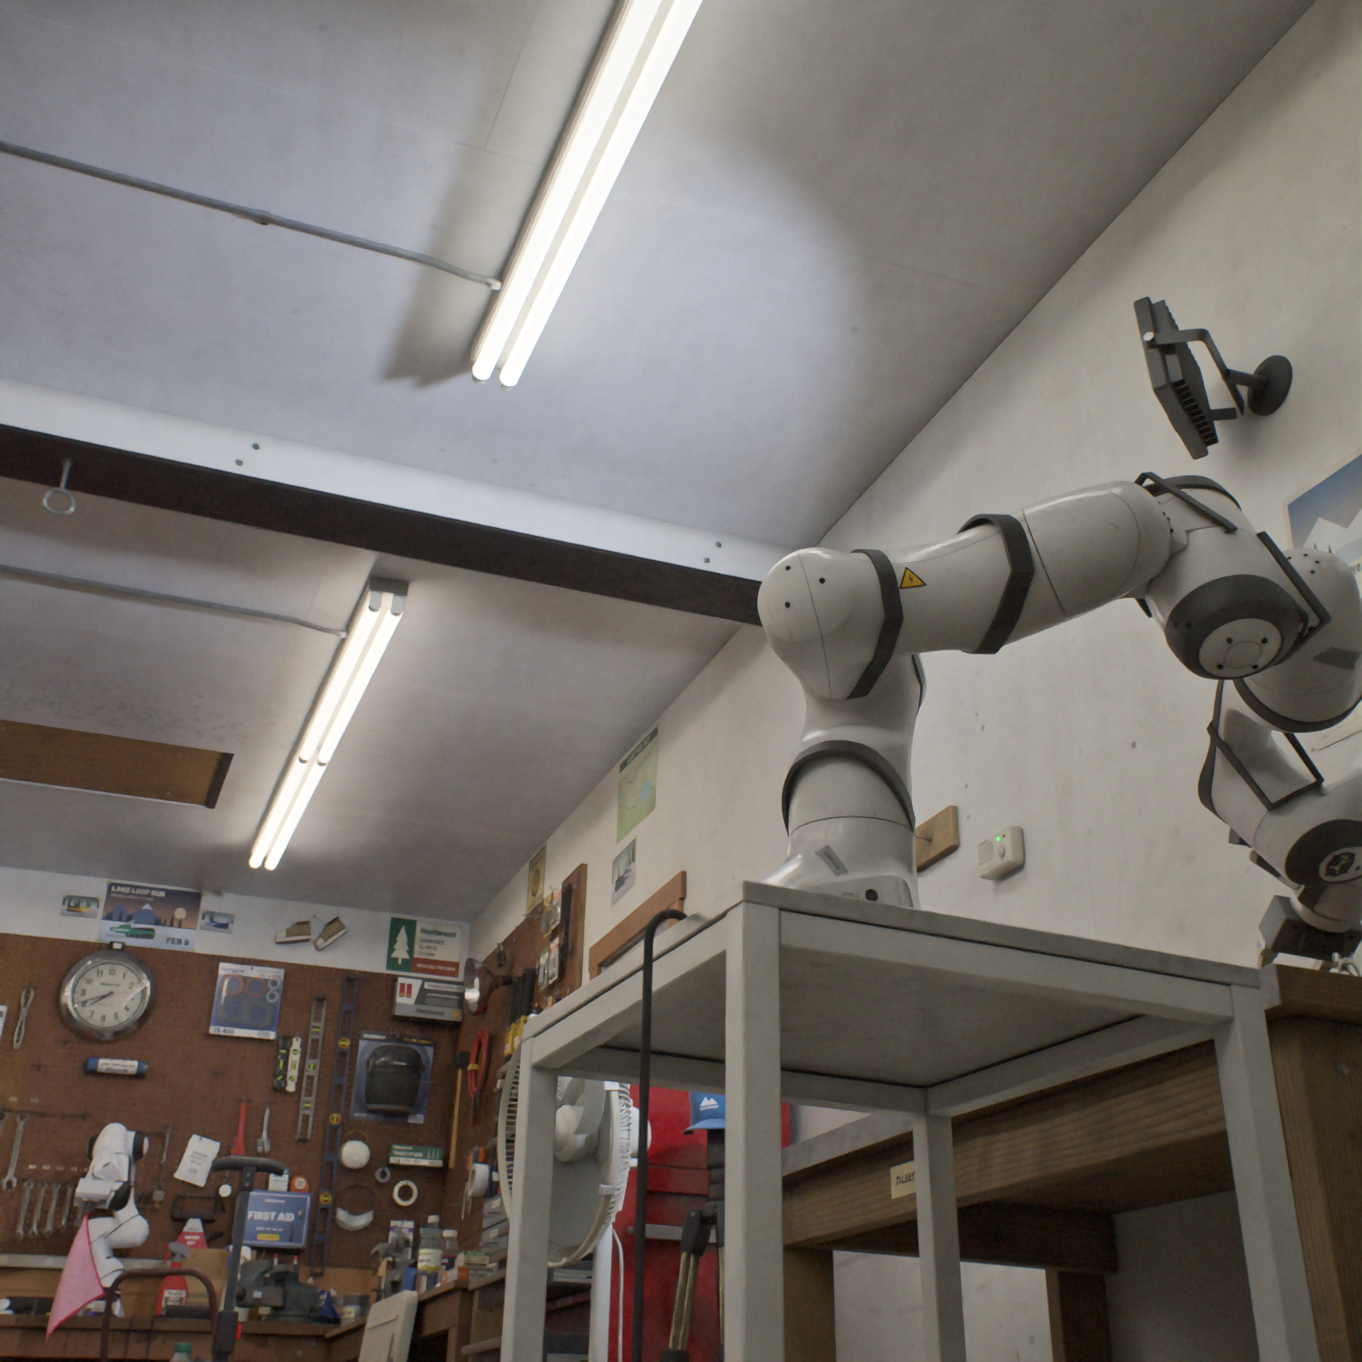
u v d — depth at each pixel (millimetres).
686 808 5137
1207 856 2710
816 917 1150
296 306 3646
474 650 5144
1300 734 2554
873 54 2974
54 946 7015
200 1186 6838
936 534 3829
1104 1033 1399
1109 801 2992
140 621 5024
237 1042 7110
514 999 6446
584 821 6197
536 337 3554
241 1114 6966
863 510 4247
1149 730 2916
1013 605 1453
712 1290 3729
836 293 3557
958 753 3548
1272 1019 1639
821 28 2925
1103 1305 2749
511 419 4008
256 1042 7137
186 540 4578
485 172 3258
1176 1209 2644
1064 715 3181
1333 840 1701
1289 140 2856
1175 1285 2620
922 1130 1623
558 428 4037
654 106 3093
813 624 1437
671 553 4380
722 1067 1556
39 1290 6505
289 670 5307
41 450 3938
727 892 1157
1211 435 2811
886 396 3888
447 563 4368
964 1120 2136
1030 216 3336
